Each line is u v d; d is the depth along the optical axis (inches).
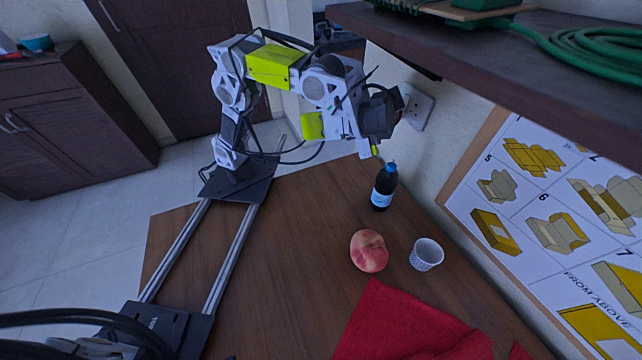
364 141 17.55
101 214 60.47
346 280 19.01
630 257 10.53
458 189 18.88
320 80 11.59
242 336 16.49
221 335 16.57
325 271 19.59
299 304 17.85
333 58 12.55
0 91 45.21
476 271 19.20
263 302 18.03
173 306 18.03
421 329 16.38
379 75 24.87
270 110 87.72
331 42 56.34
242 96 15.59
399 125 24.31
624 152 4.23
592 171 10.84
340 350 15.70
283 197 25.50
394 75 22.58
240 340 16.33
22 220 59.89
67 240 55.27
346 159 29.67
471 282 18.60
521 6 8.64
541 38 7.14
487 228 17.39
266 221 23.34
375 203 22.77
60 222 59.07
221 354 15.80
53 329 42.17
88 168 62.97
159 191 65.63
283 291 18.56
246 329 16.79
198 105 75.87
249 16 64.00
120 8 53.16
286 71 12.39
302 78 11.96
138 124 68.94
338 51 58.42
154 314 16.45
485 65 6.32
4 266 51.10
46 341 9.89
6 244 55.01
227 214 24.11
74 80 48.43
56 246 54.22
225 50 12.86
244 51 13.31
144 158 66.86
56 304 45.18
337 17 12.45
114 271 49.51
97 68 57.23
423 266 18.37
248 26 66.36
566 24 8.93
